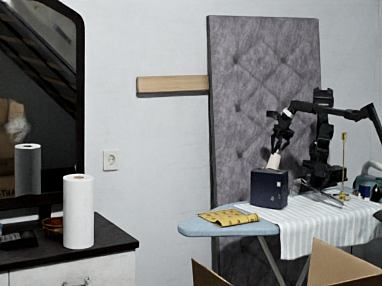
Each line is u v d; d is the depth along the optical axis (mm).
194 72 3357
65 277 2618
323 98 3214
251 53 3403
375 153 4059
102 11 3054
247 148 3393
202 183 3468
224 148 3315
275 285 3478
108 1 3064
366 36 3956
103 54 3084
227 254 3326
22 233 2691
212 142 3356
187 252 3473
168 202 3373
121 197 3228
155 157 3300
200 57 3364
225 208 2937
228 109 3324
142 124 3238
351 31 3887
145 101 3231
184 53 3312
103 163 3145
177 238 3429
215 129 3331
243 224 2725
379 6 3976
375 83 4032
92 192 2658
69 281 2629
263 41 3450
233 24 3343
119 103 3159
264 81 3451
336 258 1838
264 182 2945
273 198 2920
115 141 3173
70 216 2630
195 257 3504
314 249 1920
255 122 3420
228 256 3327
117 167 3184
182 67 3316
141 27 3169
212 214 2824
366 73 3995
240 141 3362
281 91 3501
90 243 2673
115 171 3193
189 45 3321
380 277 1652
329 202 3089
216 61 3308
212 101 3337
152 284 3385
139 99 3212
